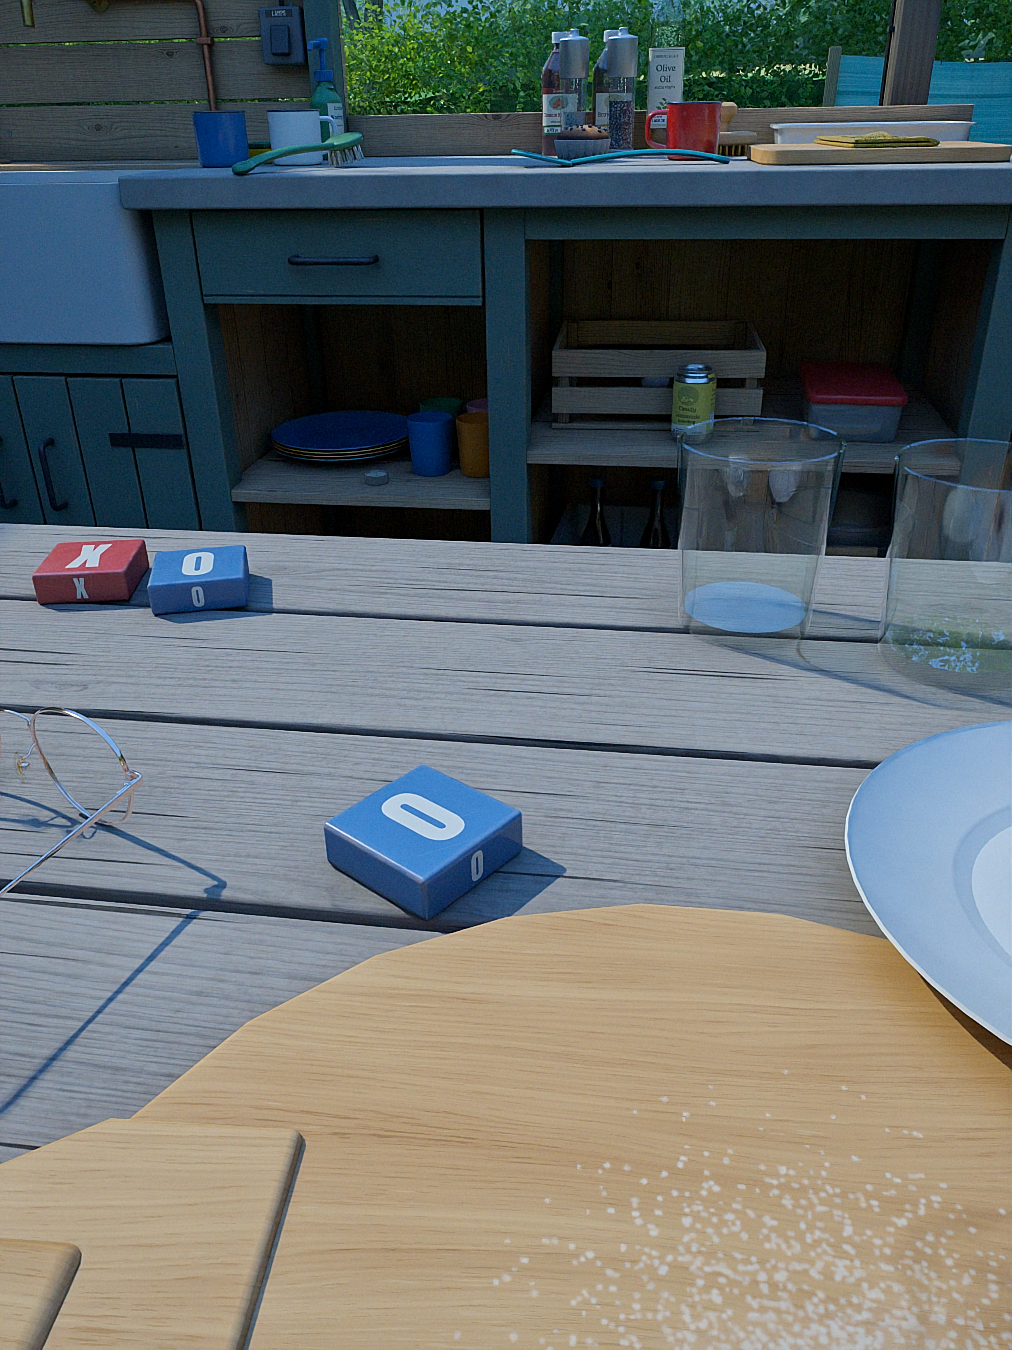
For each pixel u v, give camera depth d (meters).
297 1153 0.258
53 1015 0.311
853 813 0.358
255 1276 0.229
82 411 1.723
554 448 1.665
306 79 1.955
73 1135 0.262
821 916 0.343
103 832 0.390
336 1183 0.252
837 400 1.635
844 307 2.001
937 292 1.923
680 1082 0.276
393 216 1.511
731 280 2.008
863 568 0.599
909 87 1.877
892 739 0.438
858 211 1.424
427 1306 0.225
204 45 1.936
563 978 0.310
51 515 1.823
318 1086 0.277
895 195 1.374
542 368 1.972
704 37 9.687
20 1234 0.238
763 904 0.349
